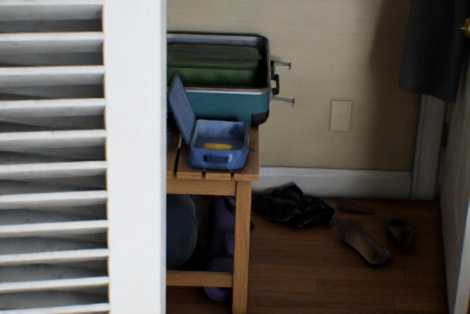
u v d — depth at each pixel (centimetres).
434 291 336.4
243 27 367.4
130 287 95.7
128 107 88.3
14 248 101.9
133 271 95.0
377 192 392.2
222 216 354.0
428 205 389.8
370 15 365.4
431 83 341.3
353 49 370.6
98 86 93.5
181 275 314.1
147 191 91.9
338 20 366.2
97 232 95.5
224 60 345.1
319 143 385.8
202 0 363.4
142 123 89.1
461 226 307.8
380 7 364.2
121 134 89.2
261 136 384.8
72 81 88.4
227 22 366.6
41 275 102.8
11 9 83.9
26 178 97.6
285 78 375.2
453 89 337.6
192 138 301.3
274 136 384.8
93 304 96.1
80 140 89.7
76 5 84.1
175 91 298.6
